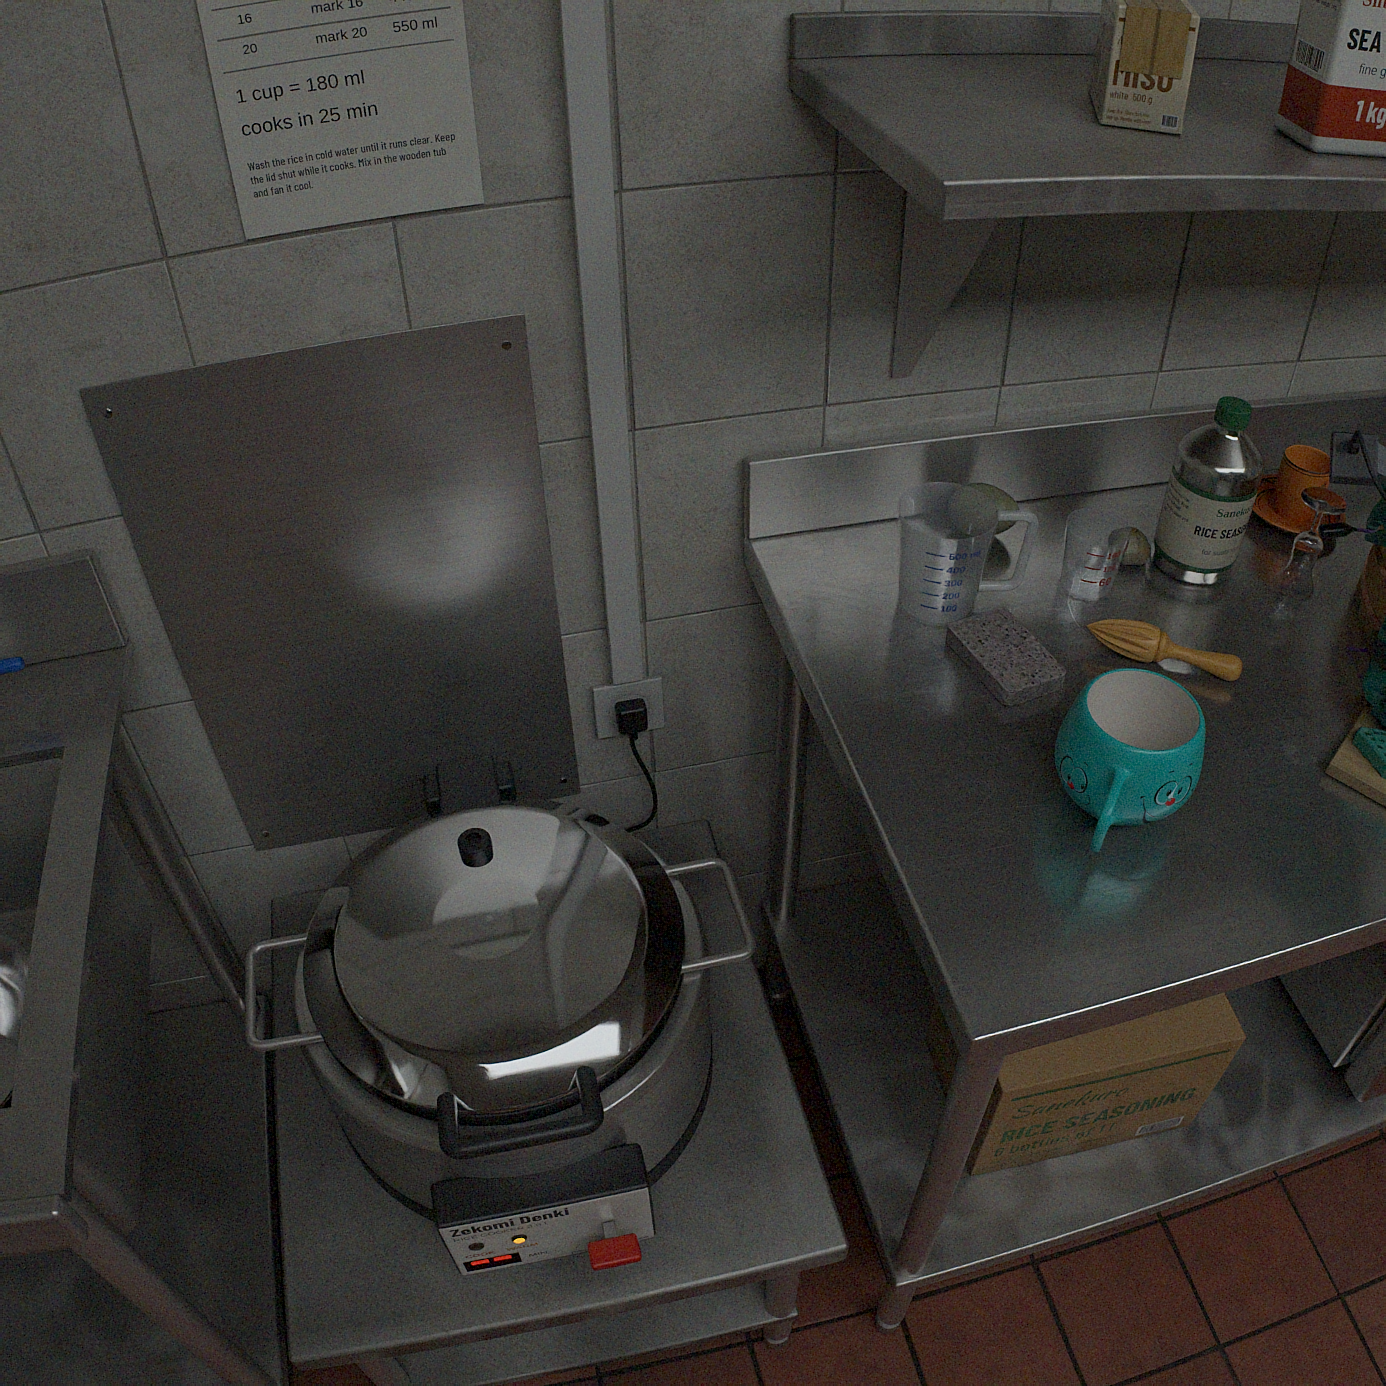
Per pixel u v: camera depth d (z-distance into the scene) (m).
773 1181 1.226
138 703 1.281
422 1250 1.168
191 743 1.340
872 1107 1.500
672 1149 1.205
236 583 1.203
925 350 1.221
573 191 1.000
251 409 1.078
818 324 1.172
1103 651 1.175
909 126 0.823
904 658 1.169
